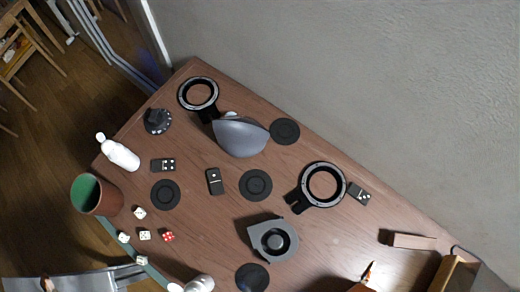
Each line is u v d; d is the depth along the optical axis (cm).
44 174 121.1
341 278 38.3
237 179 44.6
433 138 27.5
